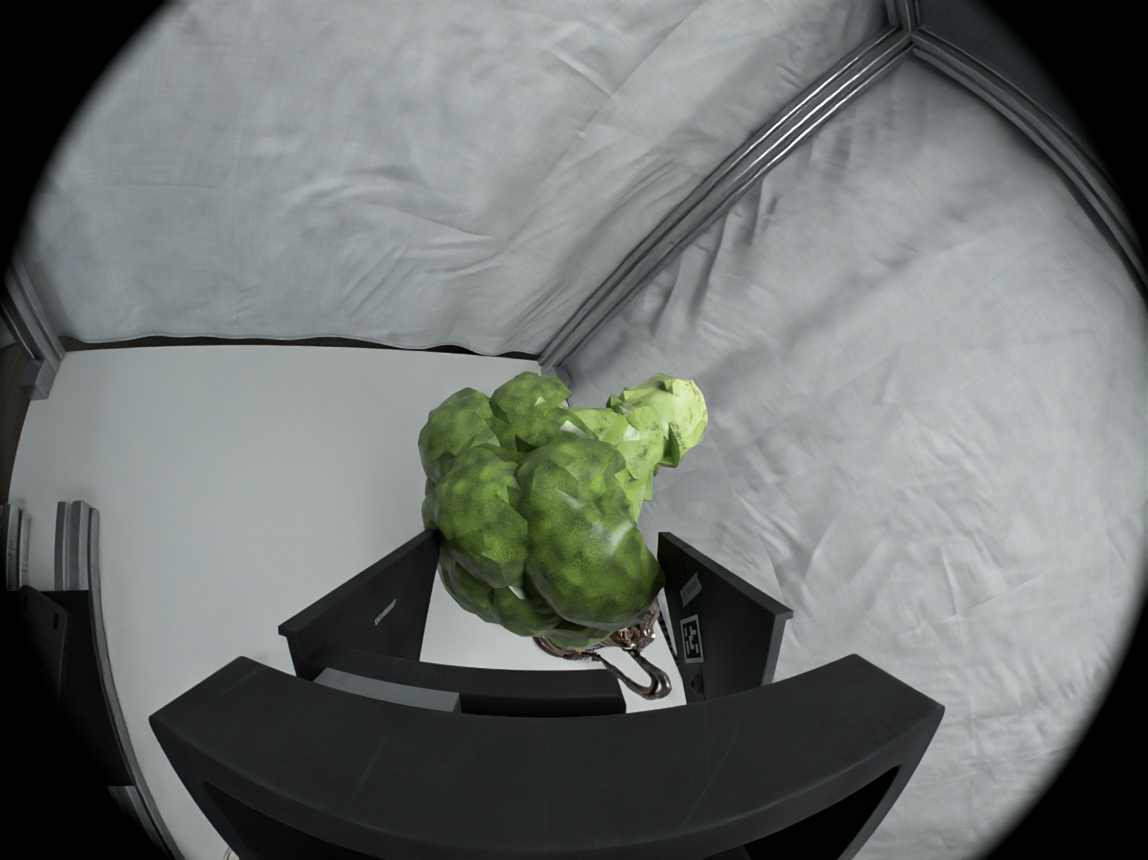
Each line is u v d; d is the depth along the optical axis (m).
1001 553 0.187
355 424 0.406
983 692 0.156
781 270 0.390
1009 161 0.118
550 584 0.095
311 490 0.330
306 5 0.079
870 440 0.323
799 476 0.392
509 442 0.122
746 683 0.054
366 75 0.166
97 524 0.120
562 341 0.656
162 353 0.238
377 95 0.189
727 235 0.450
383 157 0.252
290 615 0.249
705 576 0.081
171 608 0.159
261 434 0.312
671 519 0.540
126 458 0.172
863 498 0.337
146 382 0.213
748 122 0.328
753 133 0.346
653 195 0.431
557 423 0.119
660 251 0.477
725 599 0.070
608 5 0.163
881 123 0.236
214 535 0.228
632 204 0.436
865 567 0.328
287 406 0.350
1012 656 0.143
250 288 0.285
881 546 0.316
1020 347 0.170
